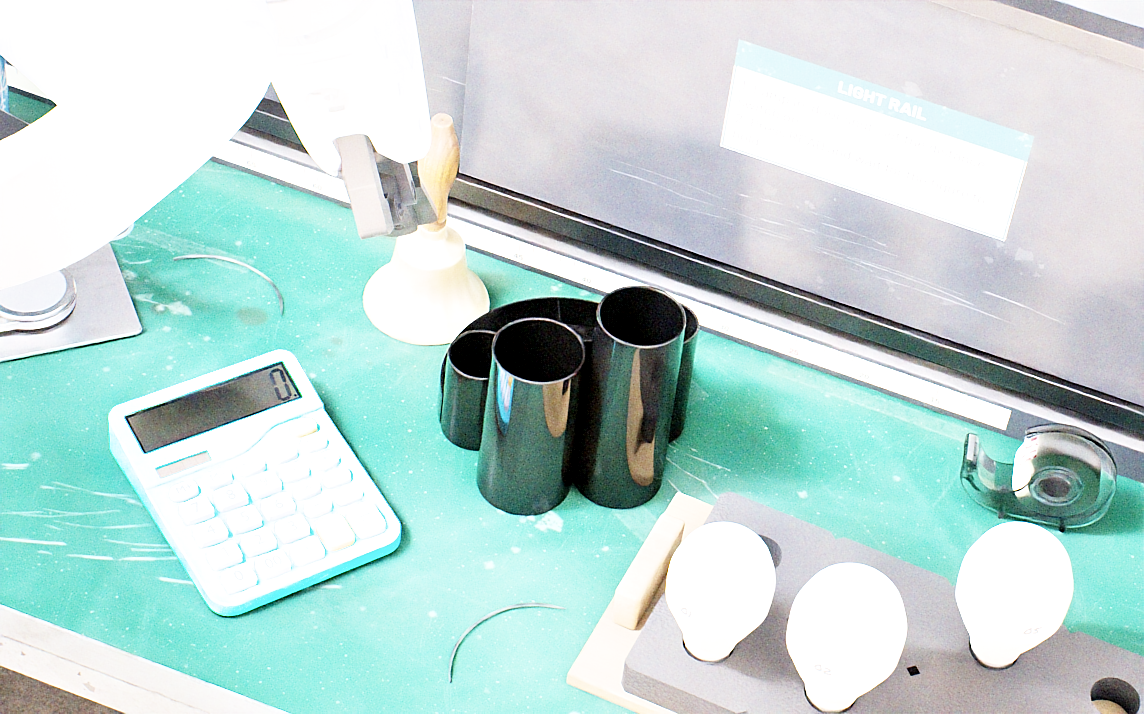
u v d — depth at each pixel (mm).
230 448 1430
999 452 1563
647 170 1537
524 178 1574
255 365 1470
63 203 766
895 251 1514
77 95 760
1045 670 1392
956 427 1574
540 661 1375
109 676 1353
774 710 1338
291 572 1377
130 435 1416
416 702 1340
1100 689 1403
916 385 1571
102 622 1345
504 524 1448
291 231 1610
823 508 1501
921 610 1411
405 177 1025
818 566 1423
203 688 1329
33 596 1351
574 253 1598
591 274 1602
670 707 1351
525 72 1519
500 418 1408
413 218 1055
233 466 1424
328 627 1368
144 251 1572
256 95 816
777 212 1525
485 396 1457
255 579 1363
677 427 1515
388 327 1549
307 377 1477
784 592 1404
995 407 1562
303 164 1623
